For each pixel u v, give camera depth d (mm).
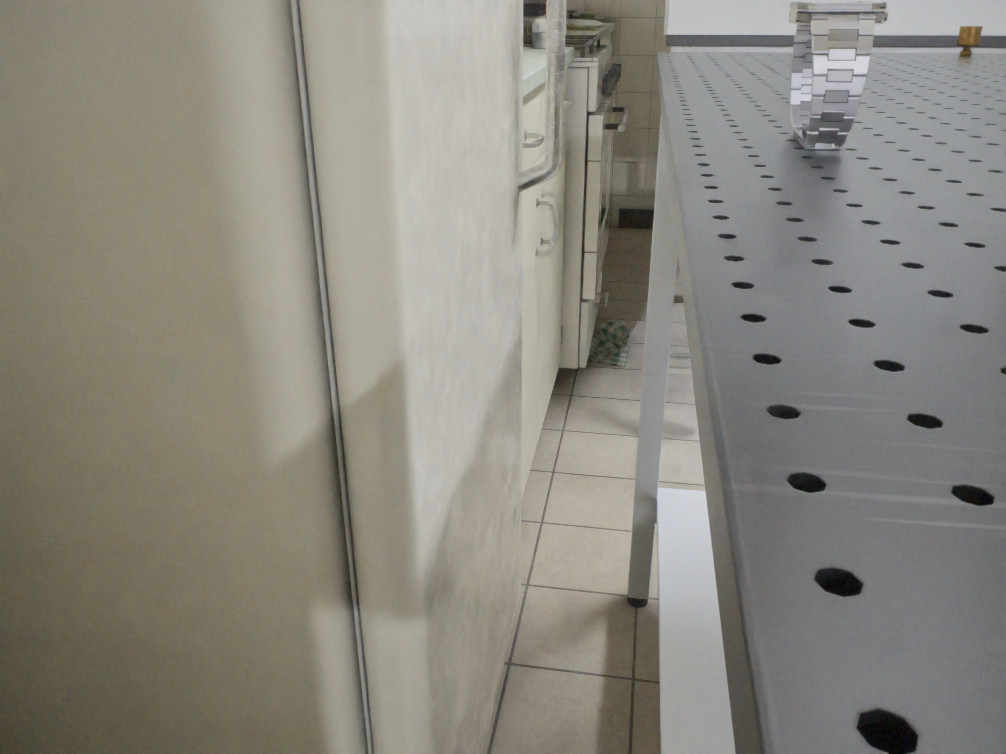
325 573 664
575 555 1602
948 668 98
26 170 559
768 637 103
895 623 105
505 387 1018
